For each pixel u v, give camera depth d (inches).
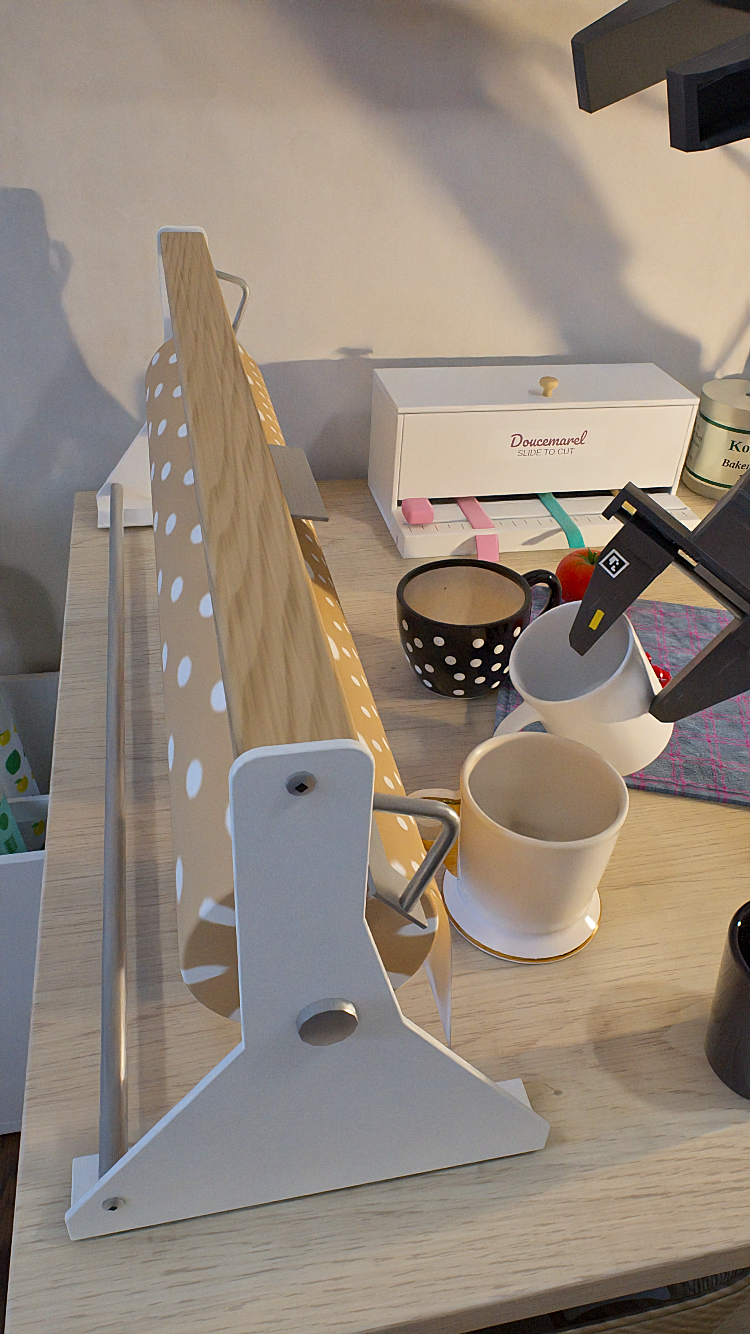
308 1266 15.63
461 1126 16.09
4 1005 40.15
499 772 21.74
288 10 30.75
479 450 35.29
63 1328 14.74
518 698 28.10
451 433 34.65
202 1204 15.79
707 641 31.11
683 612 32.50
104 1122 16.01
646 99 34.57
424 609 29.29
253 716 11.07
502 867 19.42
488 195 35.37
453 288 37.11
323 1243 15.92
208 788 14.91
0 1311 40.11
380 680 28.74
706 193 37.02
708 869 23.20
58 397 36.37
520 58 32.95
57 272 33.82
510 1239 16.12
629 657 22.43
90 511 36.58
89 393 36.53
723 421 38.54
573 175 35.59
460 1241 16.06
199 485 15.99
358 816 11.18
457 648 26.27
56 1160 16.79
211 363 20.83
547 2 32.14
